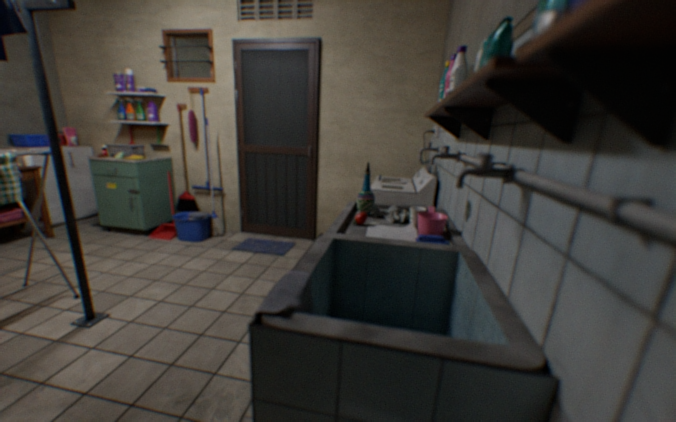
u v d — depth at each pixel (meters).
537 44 0.364
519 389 0.554
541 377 0.540
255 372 0.672
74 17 3.382
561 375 0.535
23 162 3.147
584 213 0.514
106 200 3.292
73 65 3.539
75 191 3.590
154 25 3.222
